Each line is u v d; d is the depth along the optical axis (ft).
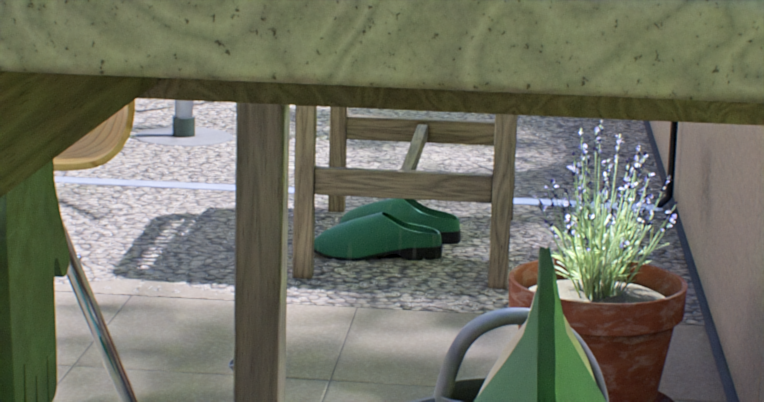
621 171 13.984
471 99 3.453
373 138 12.237
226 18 1.132
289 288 10.417
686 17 1.105
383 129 12.217
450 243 11.555
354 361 9.110
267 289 5.317
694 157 11.557
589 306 7.776
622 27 1.110
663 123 14.383
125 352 9.152
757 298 8.140
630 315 7.791
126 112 7.212
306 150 10.456
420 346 9.393
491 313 6.626
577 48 1.115
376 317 9.894
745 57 1.107
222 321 9.732
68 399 8.423
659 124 14.823
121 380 7.292
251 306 5.333
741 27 1.103
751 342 8.277
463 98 3.454
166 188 12.939
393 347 9.362
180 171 13.519
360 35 1.126
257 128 5.210
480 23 1.118
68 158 7.225
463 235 11.796
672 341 9.600
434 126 12.179
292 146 14.607
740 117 3.412
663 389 8.808
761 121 3.410
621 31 1.111
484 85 1.127
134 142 14.588
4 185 2.498
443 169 13.844
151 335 9.448
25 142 2.592
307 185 10.503
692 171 11.651
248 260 5.302
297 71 1.135
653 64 1.113
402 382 8.805
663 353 8.052
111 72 1.150
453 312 10.039
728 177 9.547
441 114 16.274
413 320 9.856
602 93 1.124
